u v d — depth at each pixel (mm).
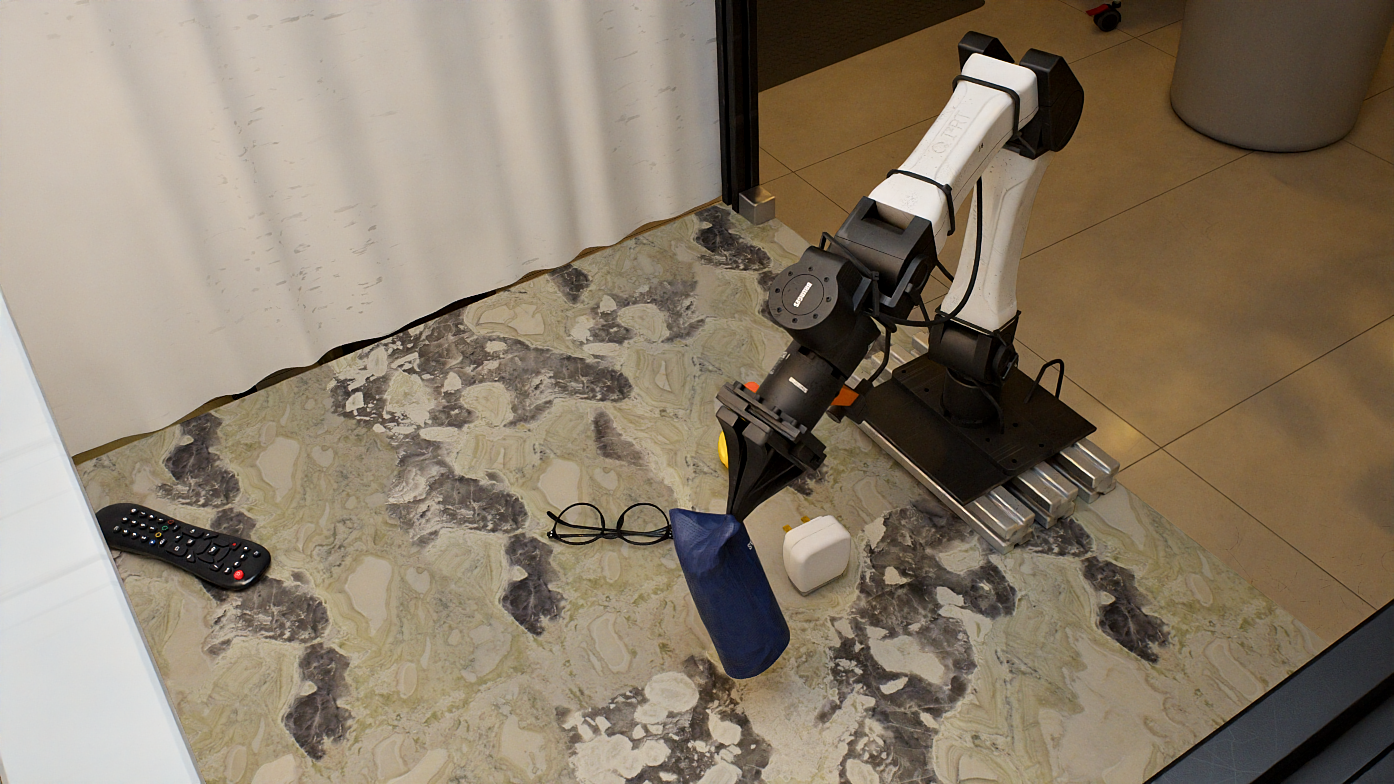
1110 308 2739
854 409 1125
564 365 1593
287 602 1329
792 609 1294
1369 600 2136
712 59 1720
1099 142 3234
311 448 1501
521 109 1579
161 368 1500
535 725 1205
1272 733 286
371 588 1338
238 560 1351
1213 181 3082
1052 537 1350
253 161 1428
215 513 1429
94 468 1491
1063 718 1186
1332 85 3025
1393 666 298
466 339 1639
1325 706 290
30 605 308
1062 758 1155
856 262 1036
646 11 1601
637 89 1670
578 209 1729
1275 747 283
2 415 360
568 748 1185
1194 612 1270
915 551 1344
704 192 1836
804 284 988
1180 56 3242
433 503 1426
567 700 1225
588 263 1750
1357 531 2248
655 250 1766
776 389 1042
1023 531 1329
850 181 3149
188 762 275
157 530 1381
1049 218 2996
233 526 1413
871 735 1182
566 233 1725
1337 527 2257
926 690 1216
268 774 1178
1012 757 1158
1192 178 3095
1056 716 1188
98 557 319
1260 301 2735
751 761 1167
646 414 1519
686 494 1420
